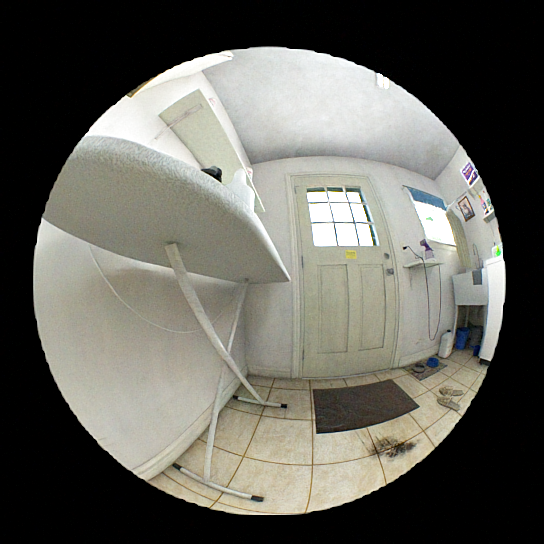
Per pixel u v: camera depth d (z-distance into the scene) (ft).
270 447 1.059
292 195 3.767
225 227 0.541
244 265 1.295
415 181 2.626
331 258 3.335
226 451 0.905
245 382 1.426
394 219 2.919
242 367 3.239
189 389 1.380
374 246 3.064
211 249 0.805
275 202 3.872
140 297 0.986
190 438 0.925
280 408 2.022
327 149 3.321
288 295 3.486
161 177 0.218
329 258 3.347
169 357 1.225
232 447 1.006
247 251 0.880
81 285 0.381
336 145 3.040
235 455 0.853
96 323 0.488
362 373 2.755
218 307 2.459
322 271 3.376
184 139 1.083
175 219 0.423
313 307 3.316
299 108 1.817
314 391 2.475
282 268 1.531
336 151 3.318
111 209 0.233
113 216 0.271
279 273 1.802
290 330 3.373
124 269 0.814
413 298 2.586
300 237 3.575
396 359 2.478
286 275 2.052
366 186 3.226
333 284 3.275
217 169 0.995
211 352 2.078
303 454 0.866
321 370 3.053
